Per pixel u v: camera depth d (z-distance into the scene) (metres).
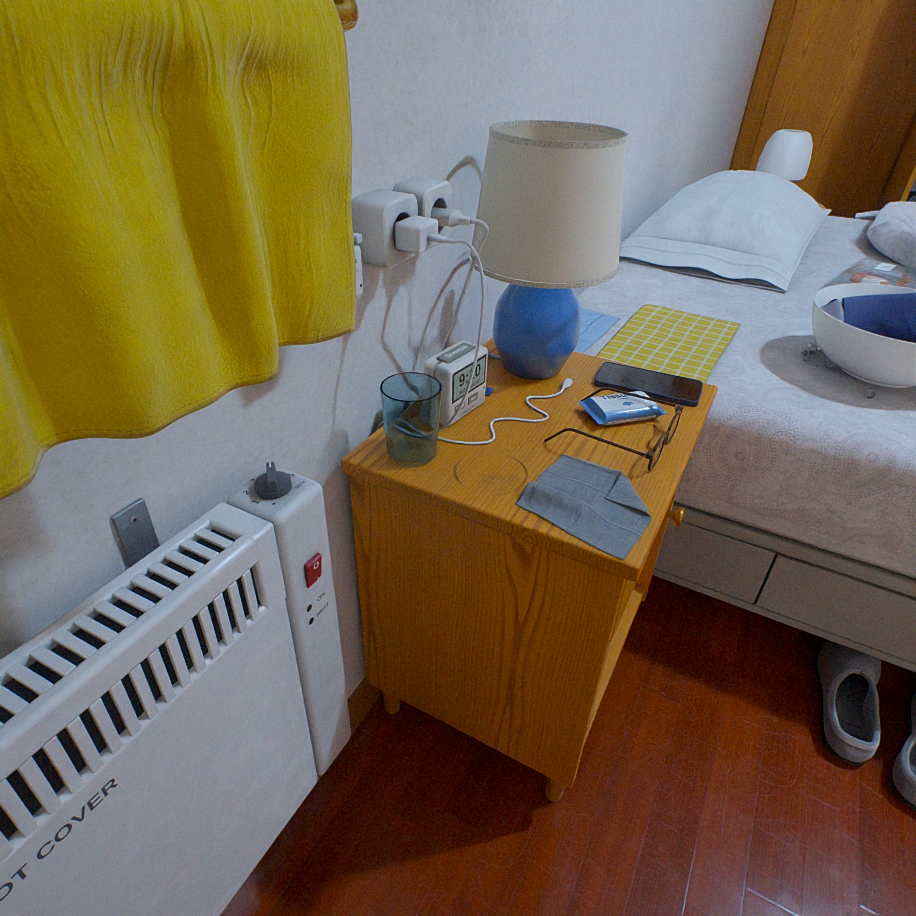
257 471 0.663
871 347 1.001
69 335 0.250
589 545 0.656
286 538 0.585
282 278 0.355
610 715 1.109
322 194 0.349
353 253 0.382
